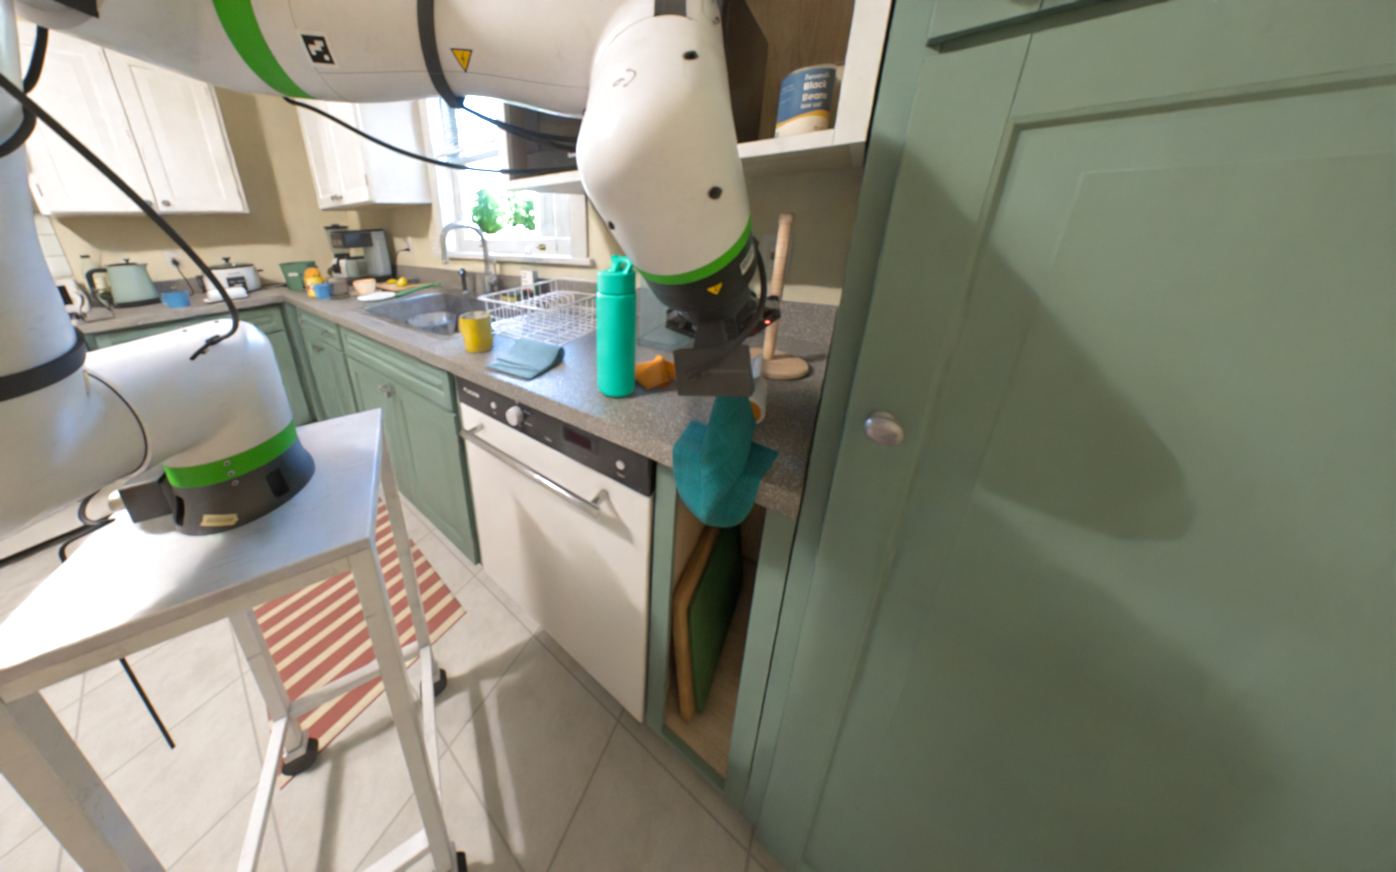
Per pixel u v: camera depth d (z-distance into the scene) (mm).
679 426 556
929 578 379
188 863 706
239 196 1957
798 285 890
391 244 2303
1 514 264
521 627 1092
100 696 972
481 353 911
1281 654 253
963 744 394
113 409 323
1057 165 266
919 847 453
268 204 2300
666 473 593
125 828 395
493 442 920
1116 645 303
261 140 2229
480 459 989
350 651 1049
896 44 313
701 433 534
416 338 1060
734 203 234
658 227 230
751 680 582
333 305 1588
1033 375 297
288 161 2348
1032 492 313
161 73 1688
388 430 1429
